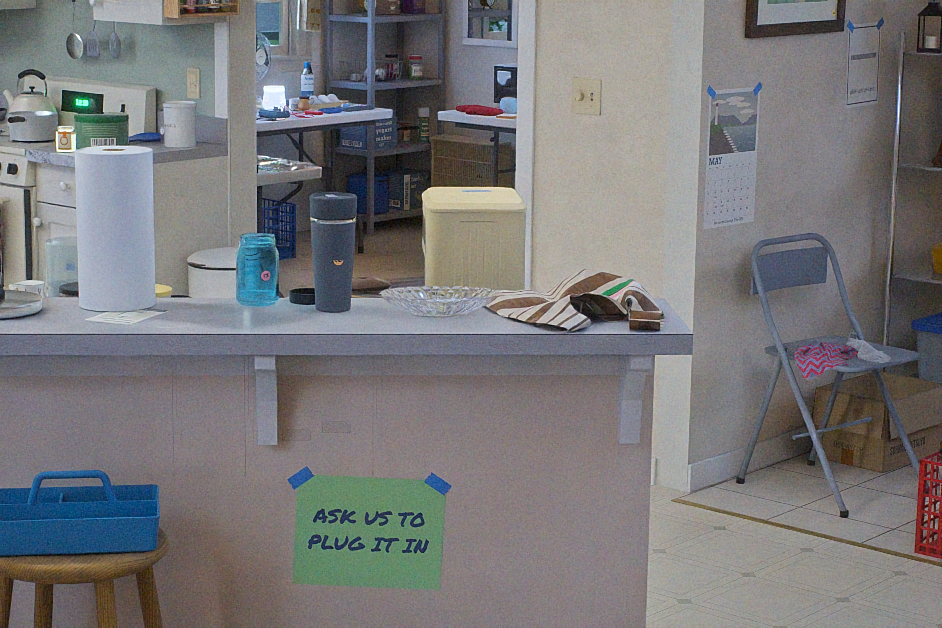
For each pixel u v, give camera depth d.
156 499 3.690
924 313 7.579
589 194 6.655
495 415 3.894
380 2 11.390
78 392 3.834
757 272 6.488
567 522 3.945
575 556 3.960
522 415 3.898
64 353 3.651
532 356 3.876
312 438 3.880
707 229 6.443
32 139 7.706
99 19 7.651
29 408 3.834
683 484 6.568
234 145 7.765
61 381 3.828
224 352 3.669
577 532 3.950
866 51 7.009
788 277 6.663
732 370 6.663
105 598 3.497
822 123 6.863
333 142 10.838
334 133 10.831
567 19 6.614
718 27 6.334
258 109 10.685
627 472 3.933
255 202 7.887
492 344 3.697
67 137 7.433
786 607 5.507
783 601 5.554
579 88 6.614
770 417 6.878
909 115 7.292
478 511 3.929
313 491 3.900
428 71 11.758
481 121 10.517
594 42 6.556
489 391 3.884
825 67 6.829
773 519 6.287
